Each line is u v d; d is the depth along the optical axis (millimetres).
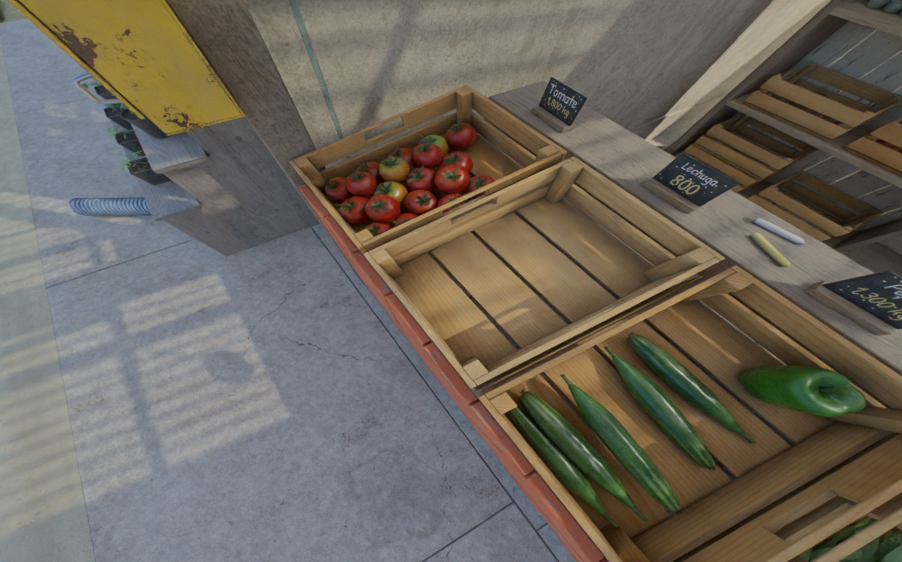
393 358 1201
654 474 346
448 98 580
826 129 1129
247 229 1328
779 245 457
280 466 1019
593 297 488
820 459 343
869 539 271
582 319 440
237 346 1219
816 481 339
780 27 1357
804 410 337
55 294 1325
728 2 1034
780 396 353
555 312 498
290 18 531
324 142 801
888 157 1054
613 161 547
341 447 1048
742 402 417
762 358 425
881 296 369
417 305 519
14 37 2450
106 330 1247
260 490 986
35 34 2478
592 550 349
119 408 1102
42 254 1427
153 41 317
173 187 1107
